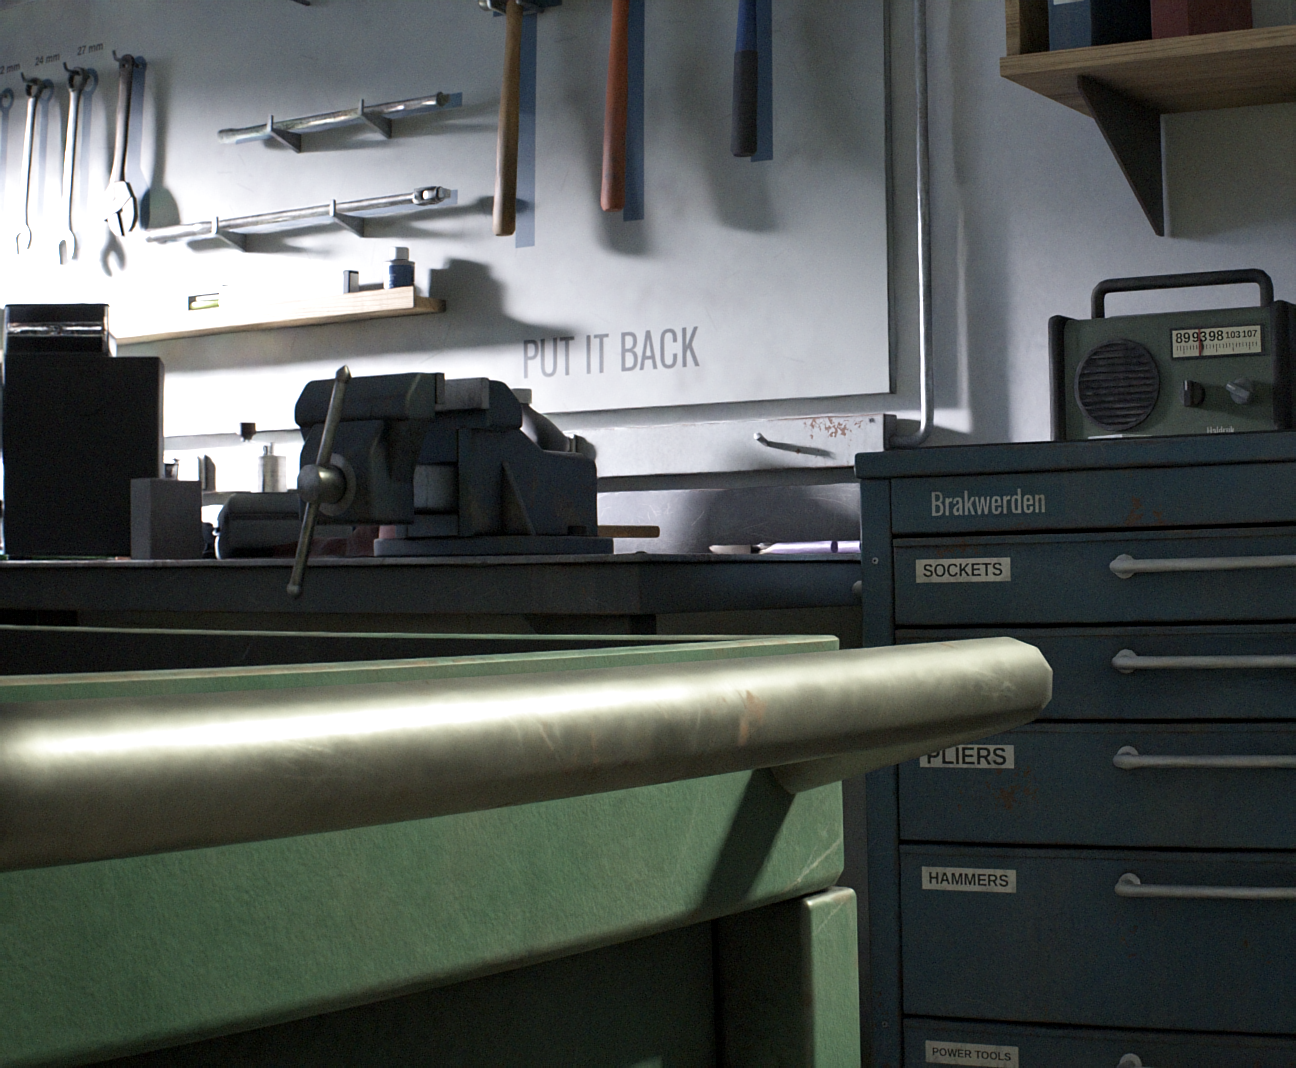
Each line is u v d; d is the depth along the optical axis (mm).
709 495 2974
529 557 2231
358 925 440
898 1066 2228
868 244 2915
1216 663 2065
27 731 268
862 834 2905
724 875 570
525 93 3164
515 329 3149
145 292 3479
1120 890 2095
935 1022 2209
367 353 3265
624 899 528
